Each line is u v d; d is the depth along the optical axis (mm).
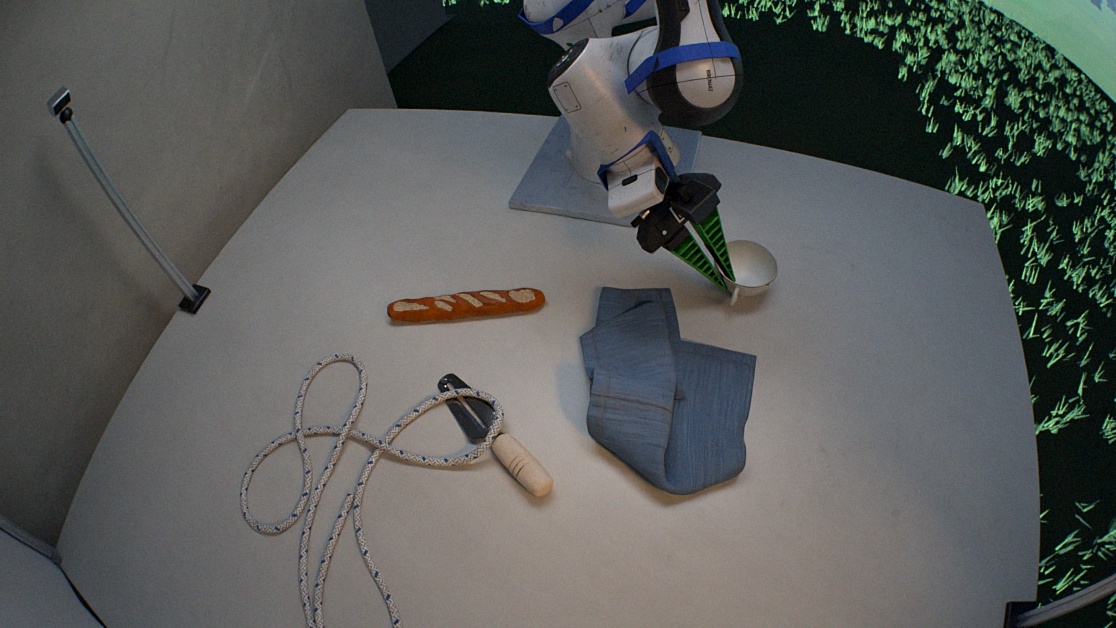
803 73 2879
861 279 768
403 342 774
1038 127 2584
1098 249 1869
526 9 657
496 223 907
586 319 768
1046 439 1370
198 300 865
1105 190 2176
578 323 765
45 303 613
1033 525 491
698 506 593
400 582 565
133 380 781
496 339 762
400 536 600
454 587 560
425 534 600
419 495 631
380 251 896
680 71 443
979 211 845
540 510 609
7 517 492
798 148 2398
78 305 696
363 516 618
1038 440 1376
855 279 769
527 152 1025
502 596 551
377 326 796
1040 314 1686
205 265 1020
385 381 735
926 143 2411
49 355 634
